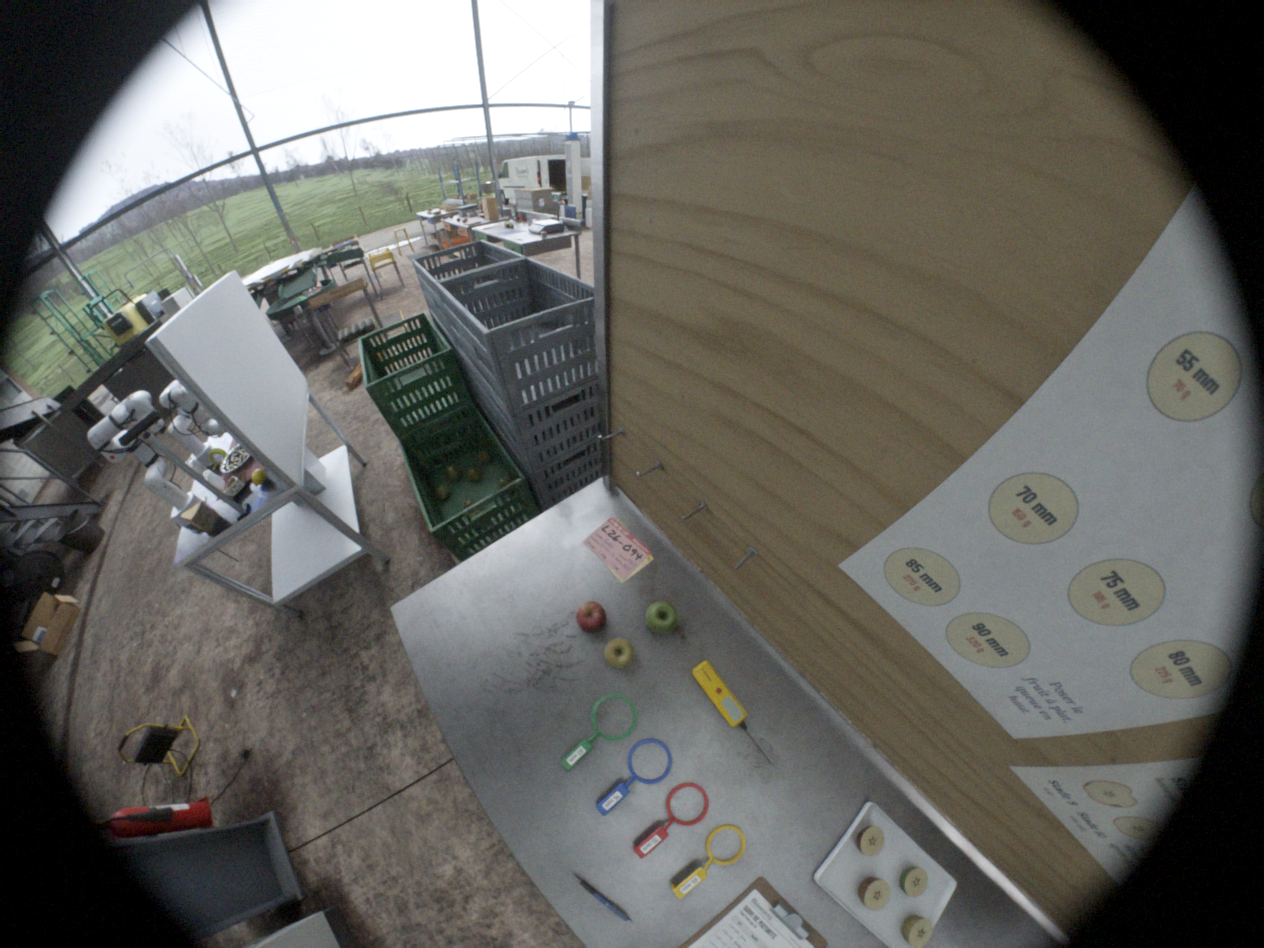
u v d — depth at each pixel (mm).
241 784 718
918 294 171
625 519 845
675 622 628
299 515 1486
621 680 601
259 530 1617
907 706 348
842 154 153
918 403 210
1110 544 109
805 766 482
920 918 226
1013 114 65
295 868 574
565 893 339
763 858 377
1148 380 68
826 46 108
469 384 1386
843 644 420
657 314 408
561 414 1066
